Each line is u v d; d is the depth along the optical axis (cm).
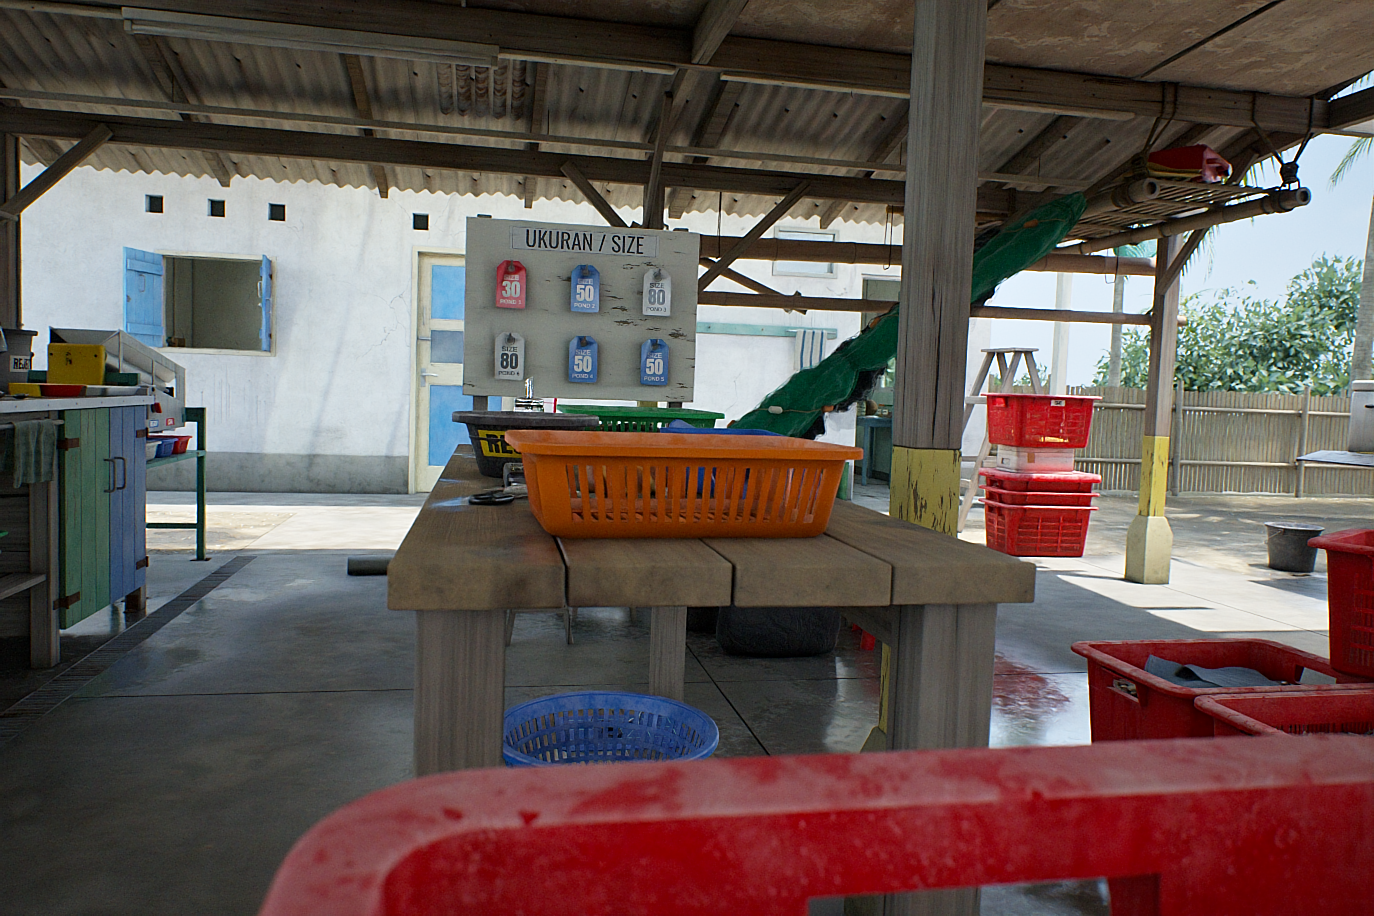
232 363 759.4
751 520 90.6
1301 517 855.8
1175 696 212.1
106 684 286.3
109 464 338.4
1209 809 32.2
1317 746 35.6
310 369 770.9
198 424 476.6
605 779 30.3
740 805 29.3
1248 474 1048.5
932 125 154.0
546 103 414.1
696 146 445.1
